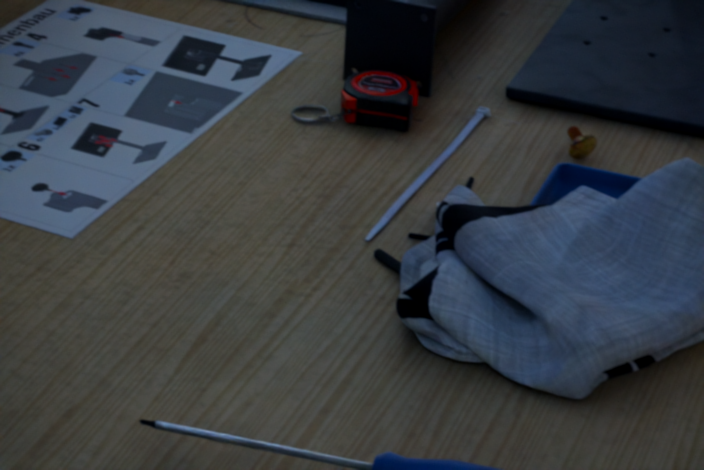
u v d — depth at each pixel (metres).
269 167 1.133
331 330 0.975
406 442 0.890
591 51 1.276
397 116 1.176
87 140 1.156
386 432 0.897
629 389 0.935
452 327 0.945
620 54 1.273
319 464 0.873
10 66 1.248
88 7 1.340
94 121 1.180
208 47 1.285
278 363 0.946
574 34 1.300
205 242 1.051
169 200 1.093
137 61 1.261
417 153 1.155
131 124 1.178
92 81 1.231
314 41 1.301
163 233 1.059
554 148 1.167
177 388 0.924
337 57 1.278
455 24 1.334
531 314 0.978
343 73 1.243
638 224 1.002
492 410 0.915
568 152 1.163
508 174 1.134
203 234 1.059
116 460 0.871
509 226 1.006
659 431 0.904
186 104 1.205
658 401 0.927
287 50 1.285
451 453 0.883
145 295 1.000
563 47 1.280
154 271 1.022
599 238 1.018
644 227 0.997
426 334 0.960
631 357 0.934
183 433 0.874
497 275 0.970
